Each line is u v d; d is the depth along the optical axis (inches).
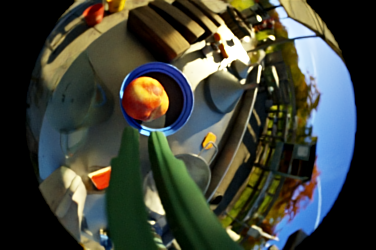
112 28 5.75
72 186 2.41
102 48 5.83
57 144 3.54
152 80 6.19
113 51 6.60
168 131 9.69
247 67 15.23
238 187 89.29
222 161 13.84
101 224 4.61
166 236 9.20
